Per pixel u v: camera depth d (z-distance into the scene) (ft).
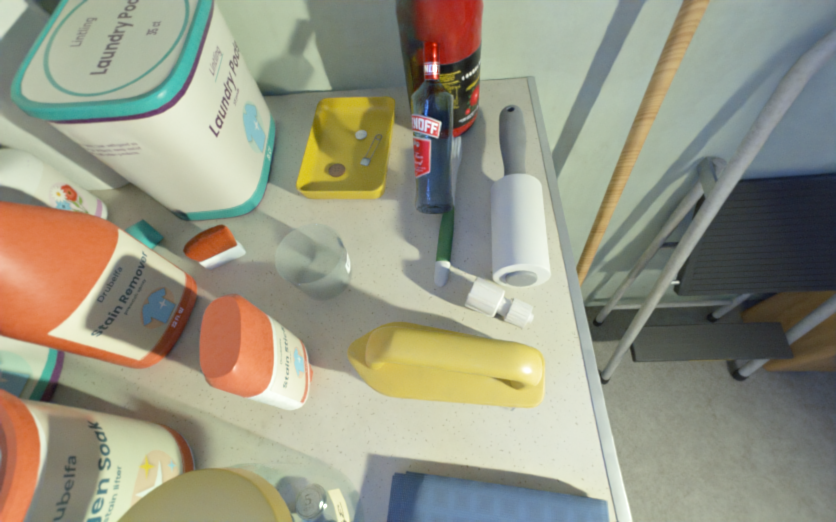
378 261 1.327
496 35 1.554
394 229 1.384
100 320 0.982
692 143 2.114
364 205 1.442
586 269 2.469
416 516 0.935
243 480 0.596
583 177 2.343
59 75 1.024
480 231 1.357
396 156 1.545
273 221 1.435
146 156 1.126
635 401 3.819
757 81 1.787
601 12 1.488
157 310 1.135
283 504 0.614
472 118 1.495
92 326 0.969
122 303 1.026
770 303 3.748
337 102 1.639
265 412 1.118
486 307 1.146
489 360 0.877
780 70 1.744
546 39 1.574
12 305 0.836
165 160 1.145
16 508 0.618
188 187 1.264
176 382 1.177
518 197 1.209
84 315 0.944
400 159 1.536
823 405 3.722
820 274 2.594
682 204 2.466
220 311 0.815
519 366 0.871
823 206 2.382
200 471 0.606
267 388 0.872
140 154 1.117
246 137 1.358
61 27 1.122
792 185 2.324
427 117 1.173
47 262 0.867
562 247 1.304
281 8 1.449
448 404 1.096
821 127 2.051
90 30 1.111
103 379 1.197
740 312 4.166
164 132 1.057
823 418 3.673
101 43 1.081
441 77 1.275
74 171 1.446
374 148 1.555
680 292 2.686
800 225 2.436
